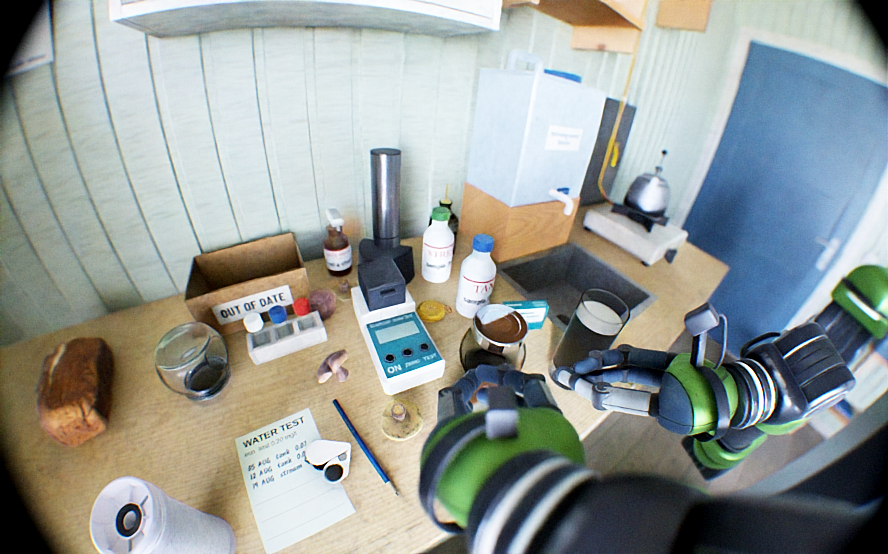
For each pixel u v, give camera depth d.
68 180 0.258
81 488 0.162
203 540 0.153
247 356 0.388
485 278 0.460
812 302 1.085
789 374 0.158
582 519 0.068
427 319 0.488
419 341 0.408
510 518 0.080
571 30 0.618
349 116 0.496
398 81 0.510
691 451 0.385
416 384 0.382
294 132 0.459
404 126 0.566
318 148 0.505
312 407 0.342
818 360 0.144
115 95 0.255
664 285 0.668
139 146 0.316
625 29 0.505
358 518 0.244
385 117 0.534
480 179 0.660
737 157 1.339
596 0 0.398
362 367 0.405
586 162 0.654
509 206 0.599
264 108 0.413
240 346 0.400
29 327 0.275
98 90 0.233
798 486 0.347
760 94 1.092
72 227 0.290
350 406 0.352
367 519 0.245
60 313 0.320
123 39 0.220
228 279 0.494
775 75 0.975
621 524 0.063
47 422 0.156
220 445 0.273
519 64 0.611
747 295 1.466
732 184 1.414
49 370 0.194
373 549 0.221
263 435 0.297
